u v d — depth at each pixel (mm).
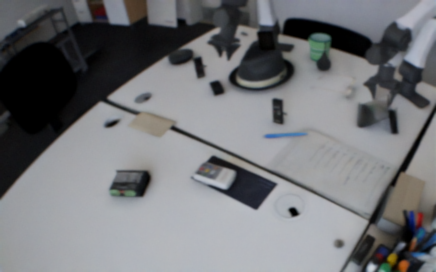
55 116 1384
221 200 842
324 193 861
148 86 1143
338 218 821
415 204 759
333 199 854
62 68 1210
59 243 766
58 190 862
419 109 1080
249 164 906
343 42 1290
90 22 3487
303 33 1346
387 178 896
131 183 828
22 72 1012
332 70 1188
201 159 916
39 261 735
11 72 952
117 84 2382
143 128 990
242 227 802
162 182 872
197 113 1038
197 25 2966
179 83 1142
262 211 827
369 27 2108
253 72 1052
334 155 933
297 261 759
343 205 846
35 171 910
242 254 765
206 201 840
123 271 733
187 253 763
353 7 2024
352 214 828
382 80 906
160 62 1246
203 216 816
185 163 908
